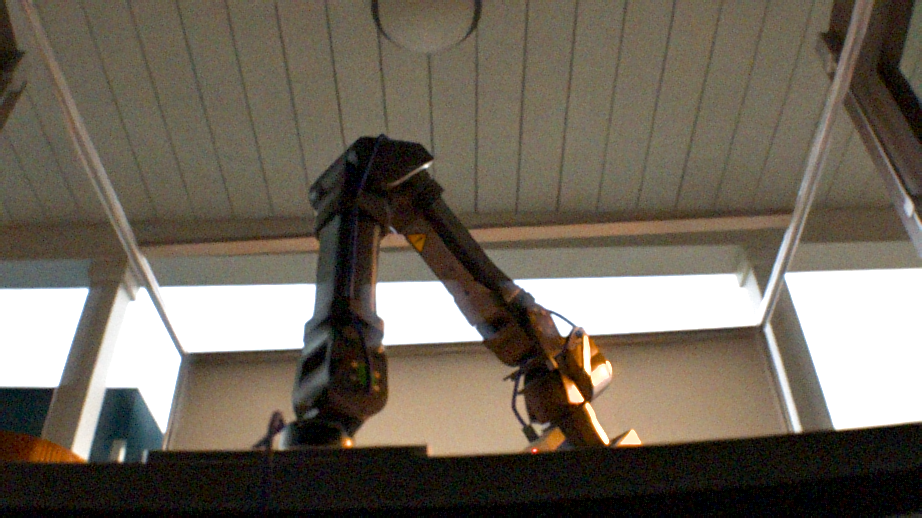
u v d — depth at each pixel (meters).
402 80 2.431
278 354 1.839
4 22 1.629
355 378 0.690
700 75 2.435
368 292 0.776
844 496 0.511
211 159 2.634
